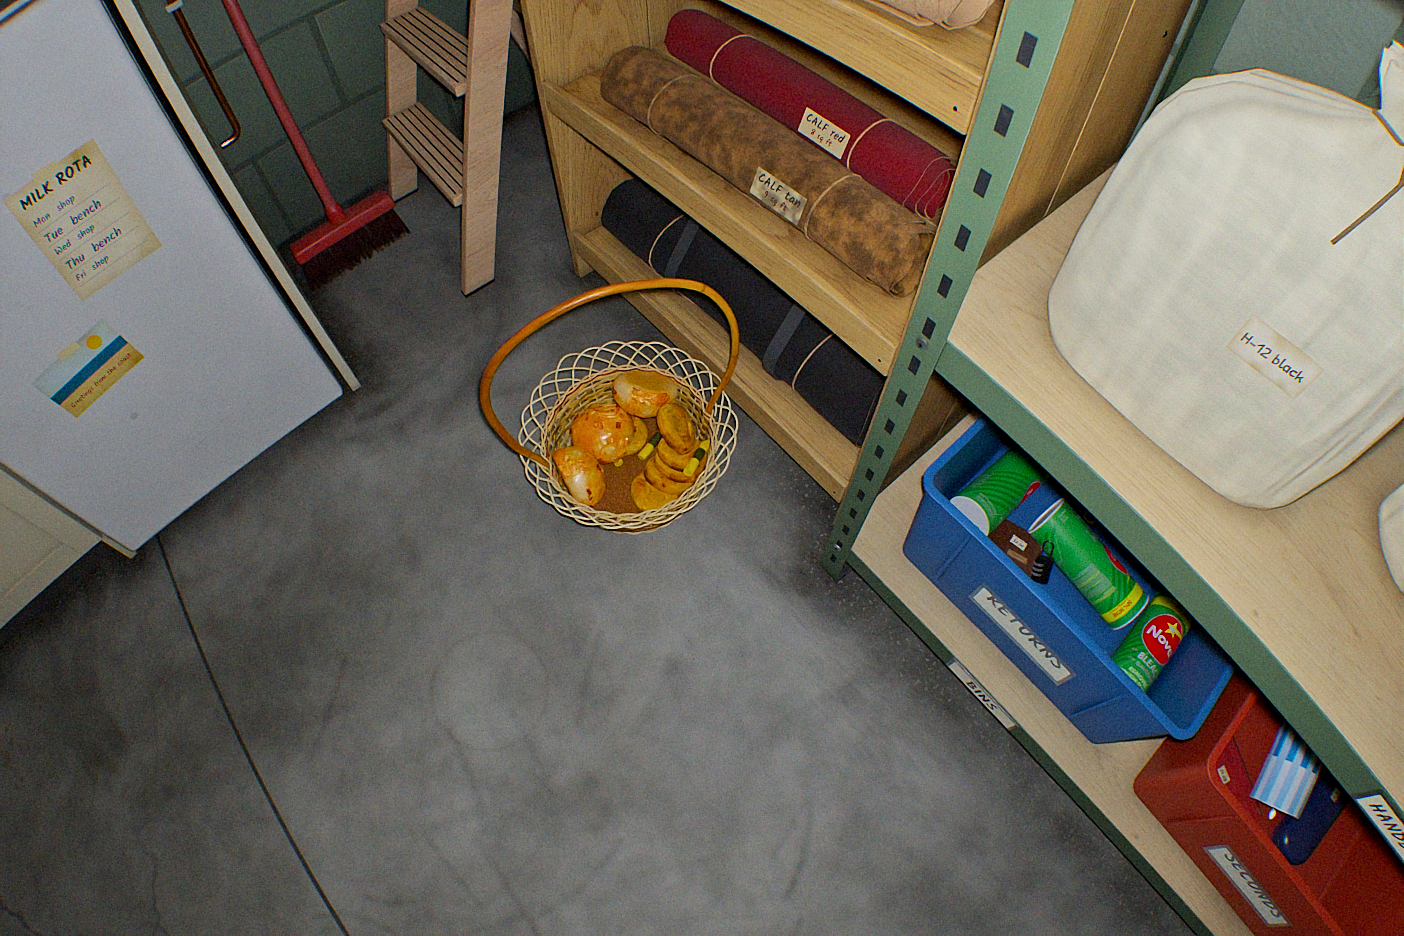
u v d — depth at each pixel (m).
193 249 0.795
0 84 0.479
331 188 1.430
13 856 0.821
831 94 0.822
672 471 1.035
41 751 0.913
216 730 0.945
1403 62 0.226
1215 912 0.668
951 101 0.456
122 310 0.771
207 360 0.925
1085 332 0.491
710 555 1.063
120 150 0.635
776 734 0.937
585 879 0.853
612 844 0.875
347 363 1.261
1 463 0.776
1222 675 0.629
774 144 0.765
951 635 0.870
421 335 1.282
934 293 0.518
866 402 0.943
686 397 1.097
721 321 1.076
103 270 0.714
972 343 0.540
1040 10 0.303
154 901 0.813
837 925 0.813
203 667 0.993
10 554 0.863
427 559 1.073
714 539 1.074
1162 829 0.729
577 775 0.919
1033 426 0.514
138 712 0.955
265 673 0.989
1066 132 0.540
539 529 1.091
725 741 0.935
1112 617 0.820
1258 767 0.745
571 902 0.839
